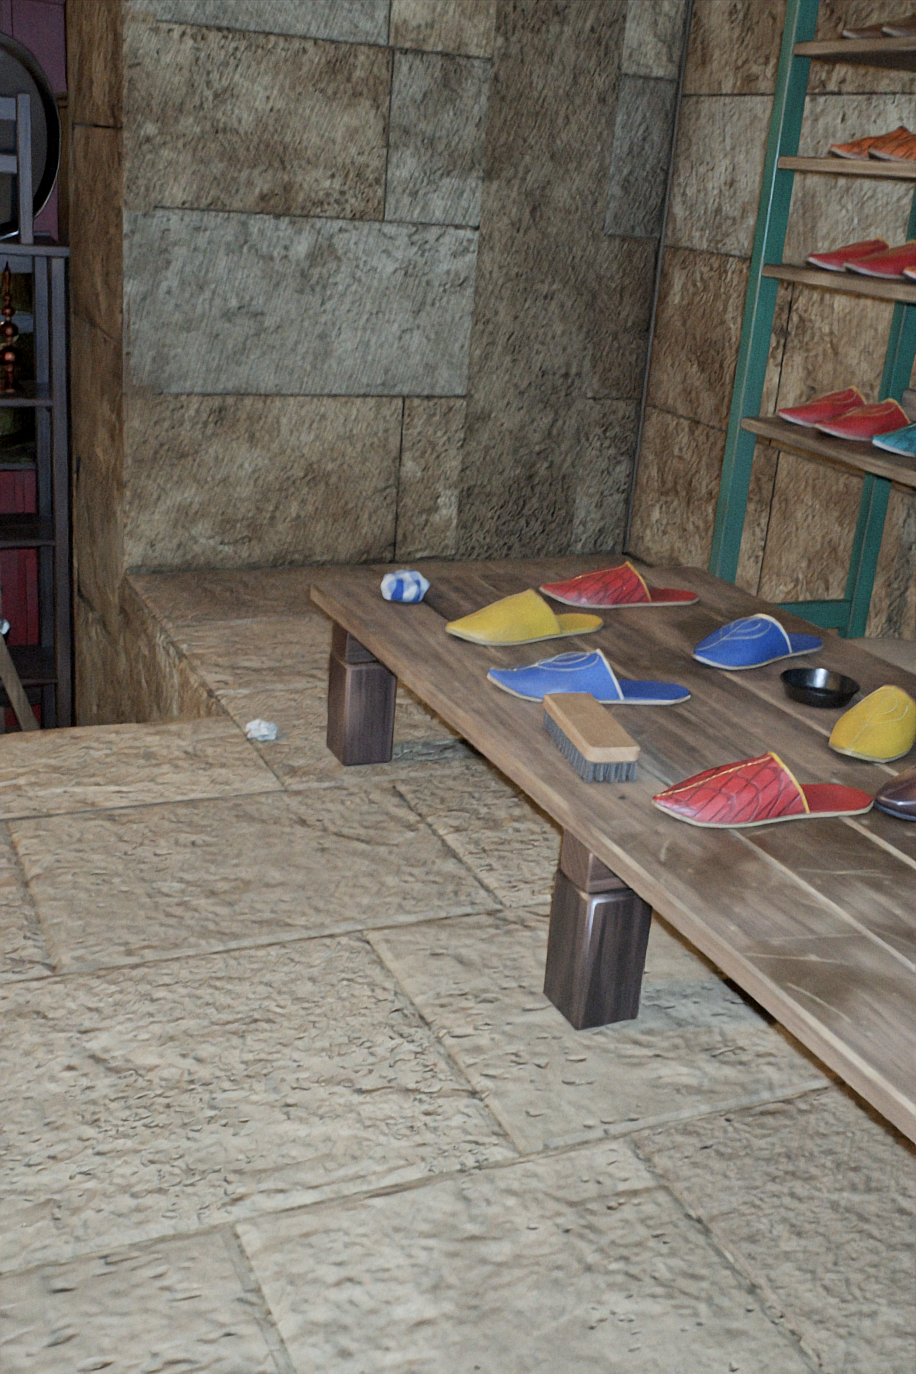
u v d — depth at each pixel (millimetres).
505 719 1694
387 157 2961
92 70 2941
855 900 1330
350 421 3113
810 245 2800
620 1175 1328
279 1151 1322
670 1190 1319
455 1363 1105
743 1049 1537
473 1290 1178
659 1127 1400
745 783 1470
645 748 1643
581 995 1525
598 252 3212
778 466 2947
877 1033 1121
